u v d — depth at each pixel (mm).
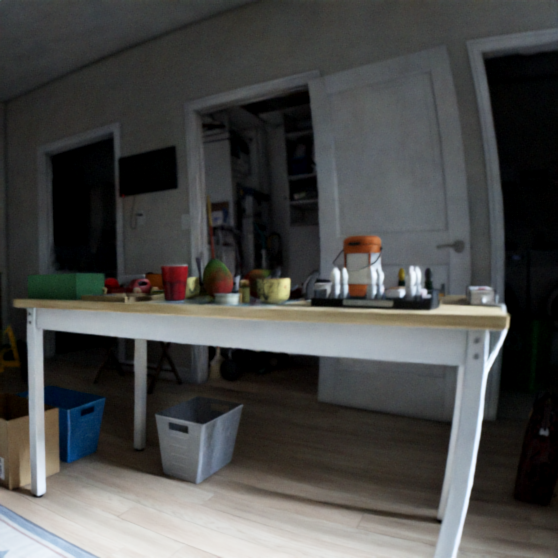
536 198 3134
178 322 1192
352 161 2373
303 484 1570
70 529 1404
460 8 1830
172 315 1158
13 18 3177
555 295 2591
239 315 1017
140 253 3682
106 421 2538
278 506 1432
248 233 3770
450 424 1917
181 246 3396
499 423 1788
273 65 2763
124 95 3727
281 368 3655
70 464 1948
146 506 1534
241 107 3671
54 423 1851
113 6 3012
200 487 1652
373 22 2234
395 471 1540
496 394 1840
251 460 1857
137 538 1328
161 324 1232
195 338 1155
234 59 2972
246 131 4217
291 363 3827
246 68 2912
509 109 3242
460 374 1106
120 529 1389
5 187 4948
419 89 1986
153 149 3544
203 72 3166
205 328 1132
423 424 1987
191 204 3300
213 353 3786
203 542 1270
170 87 3389
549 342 2096
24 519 1473
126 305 1264
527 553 828
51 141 4410
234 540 1260
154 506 1530
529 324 2138
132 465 1907
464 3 1807
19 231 4811
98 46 3643
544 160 3033
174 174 3296
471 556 912
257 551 1184
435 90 1910
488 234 1881
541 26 1502
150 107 3541
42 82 4409
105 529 1394
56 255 5466
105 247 6060
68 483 1756
